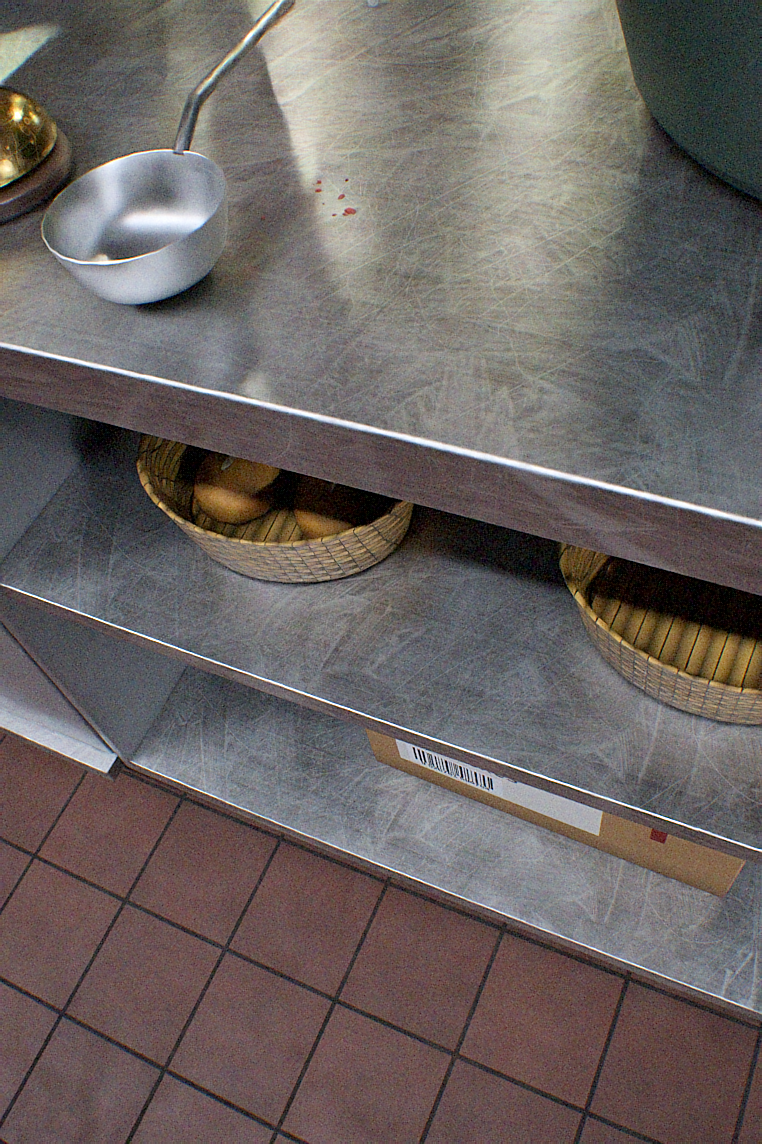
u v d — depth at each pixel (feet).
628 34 1.294
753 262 1.241
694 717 2.184
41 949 3.822
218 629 2.522
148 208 1.434
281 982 3.618
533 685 2.294
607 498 1.075
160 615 2.576
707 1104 3.165
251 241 1.426
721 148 1.222
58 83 1.841
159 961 3.730
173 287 1.299
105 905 3.895
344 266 1.357
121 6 2.015
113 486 2.880
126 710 3.603
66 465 2.921
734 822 2.030
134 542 2.739
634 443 1.091
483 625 2.411
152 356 1.305
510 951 3.563
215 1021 3.567
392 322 1.272
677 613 2.329
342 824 3.444
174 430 1.357
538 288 1.270
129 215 1.432
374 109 1.599
